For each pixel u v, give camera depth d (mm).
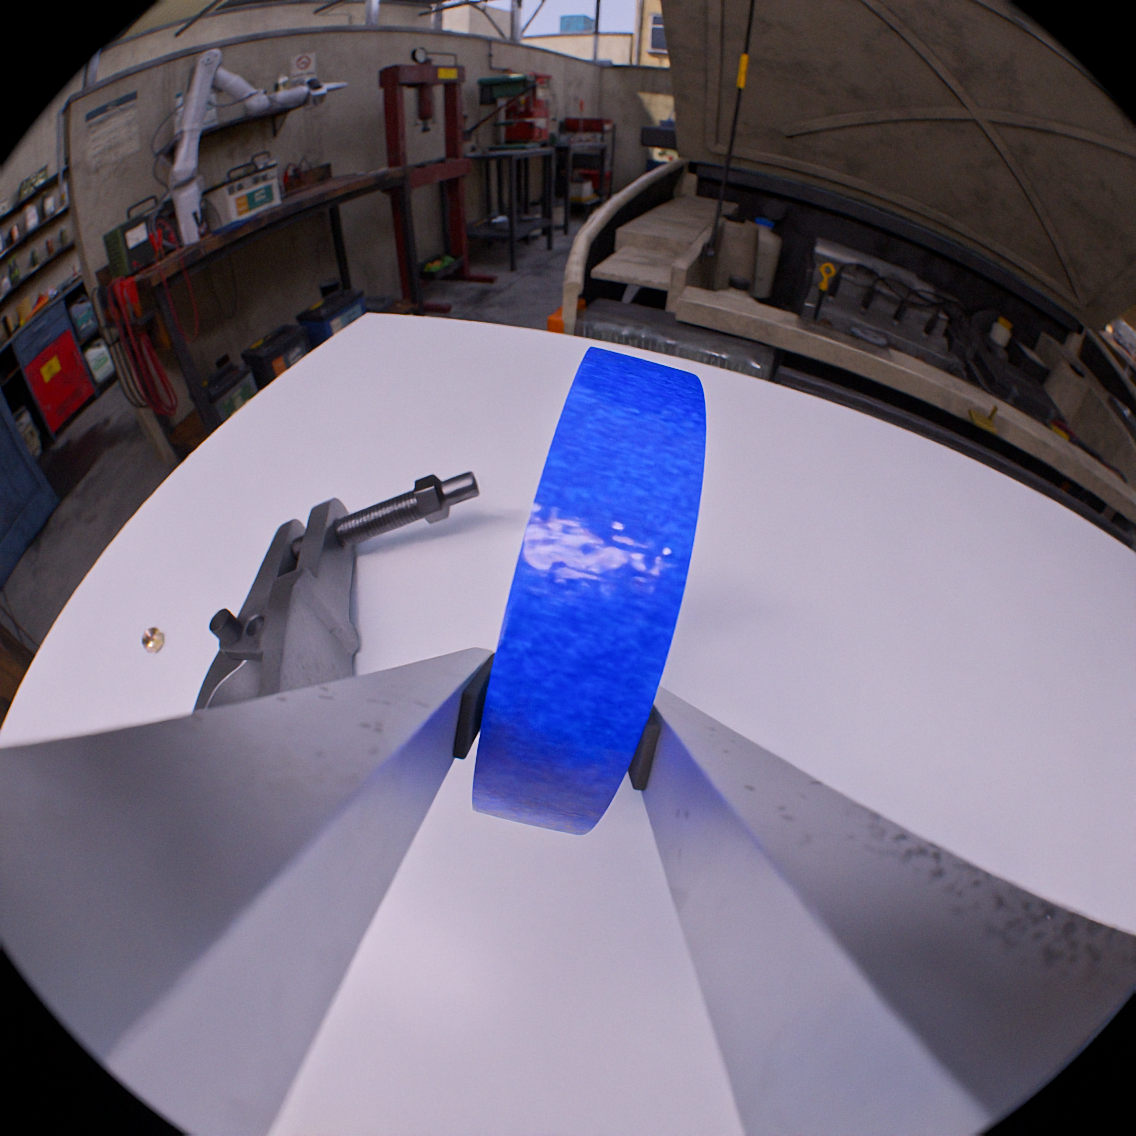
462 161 2021
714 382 413
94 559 1218
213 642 230
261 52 829
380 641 240
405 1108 92
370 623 247
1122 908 95
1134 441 587
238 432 357
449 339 452
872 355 601
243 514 294
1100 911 106
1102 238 494
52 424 1700
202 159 998
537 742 73
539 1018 132
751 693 230
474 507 303
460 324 475
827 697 228
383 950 145
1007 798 180
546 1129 92
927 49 371
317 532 234
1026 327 1043
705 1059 117
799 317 656
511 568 274
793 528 302
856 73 568
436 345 443
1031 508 341
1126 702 203
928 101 533
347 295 1771
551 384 396
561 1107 101
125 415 1857
